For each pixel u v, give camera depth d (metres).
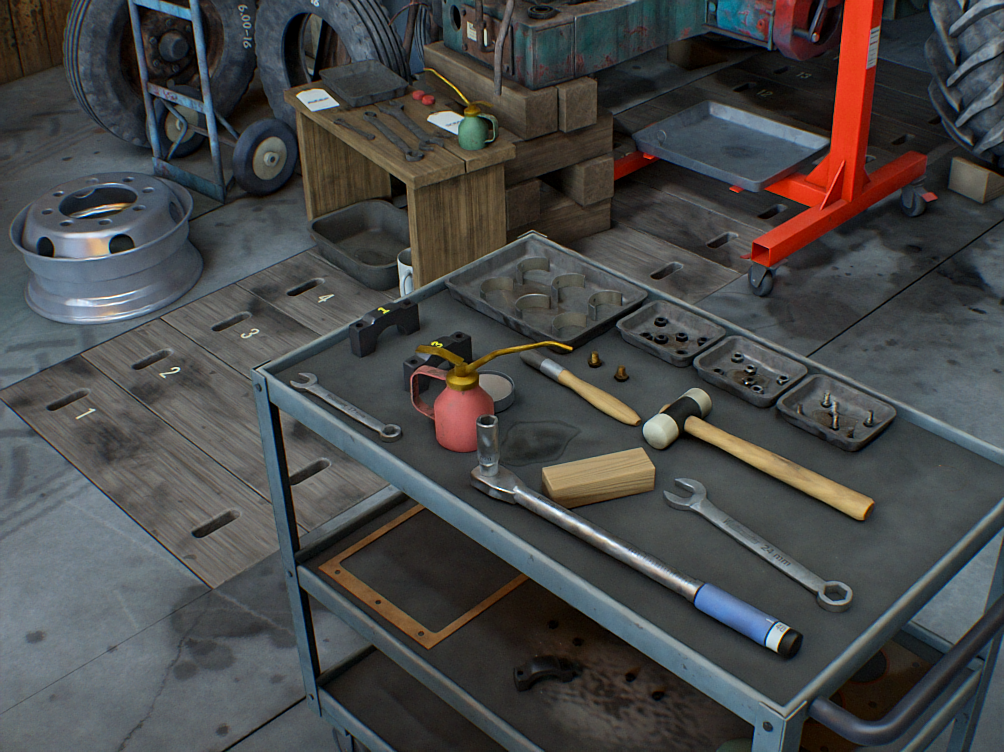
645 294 1.935
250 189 4.085
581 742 1.724
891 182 3.767
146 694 2.425
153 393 3.258
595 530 1.508
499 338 1.901
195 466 3.007
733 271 3.688
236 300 3.624
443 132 3.388
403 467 1.632
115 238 3.954
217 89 4.501
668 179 4.180
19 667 2.484
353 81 3.694
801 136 3.921
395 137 3.349
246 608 2.616
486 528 1.543
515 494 1.574
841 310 3.498
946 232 3.850
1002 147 3.937
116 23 4.113
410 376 1.775
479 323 1.937
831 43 3.538
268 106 4.778
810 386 1.751
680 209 4.006
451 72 3.750
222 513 2.868
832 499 1.555
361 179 3.881
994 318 3.447
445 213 3.321
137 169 4.364
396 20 4.485
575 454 1.671
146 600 2.639
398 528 2.094
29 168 4.410
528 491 1.570
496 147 3.302
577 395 1.778
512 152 3.312
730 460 1.652
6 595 2.654
